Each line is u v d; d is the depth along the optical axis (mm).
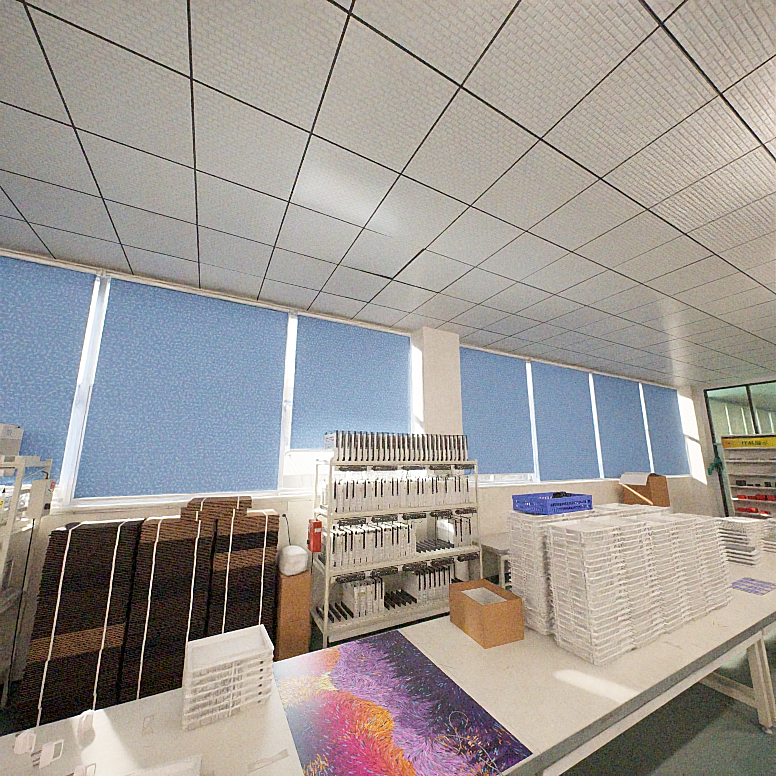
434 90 1703
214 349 3654
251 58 1568
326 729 1418
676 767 2040
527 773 1265
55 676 2366
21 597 2470
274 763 1263
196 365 3546
